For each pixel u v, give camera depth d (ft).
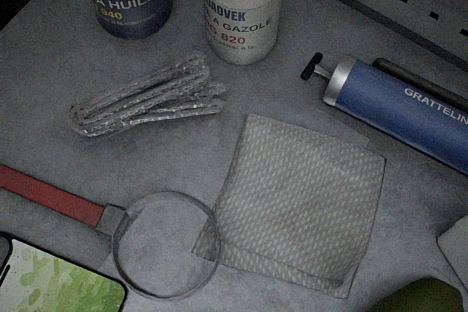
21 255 1.795
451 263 1.789
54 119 2.017
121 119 1.933
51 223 1.868
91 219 1.821
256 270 1.784
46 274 1.773
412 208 1.886
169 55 2.119
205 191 1.911
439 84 2.071
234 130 1.999
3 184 1.884
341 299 1.771
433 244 1.838
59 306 1.734
